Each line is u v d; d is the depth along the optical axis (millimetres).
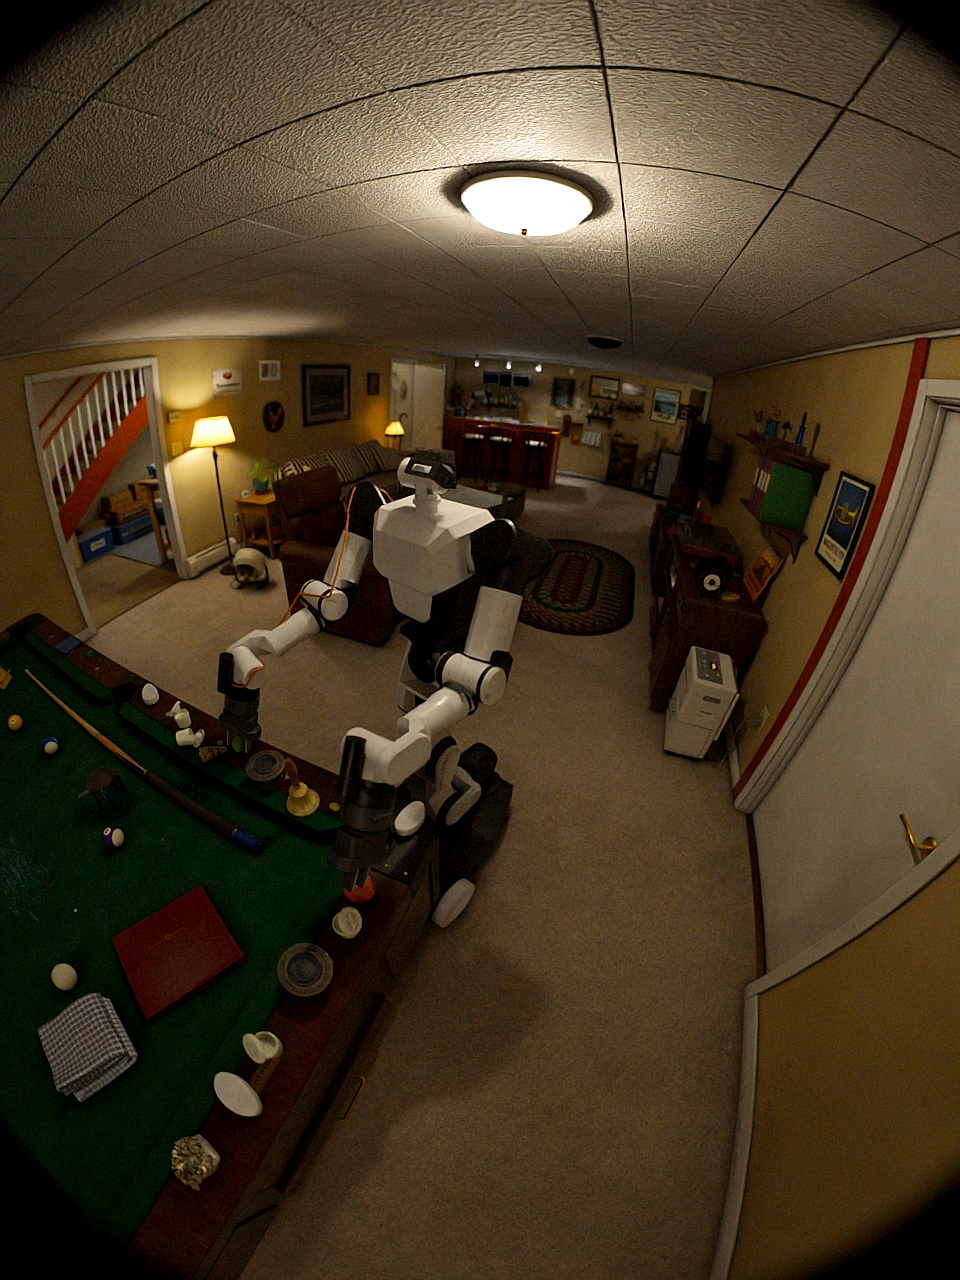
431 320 3017
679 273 1147
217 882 750
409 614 1032
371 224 953
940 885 550
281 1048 464
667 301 1569
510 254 1241
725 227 703
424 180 683
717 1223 407
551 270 1396
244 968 607
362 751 646
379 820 654
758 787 1761
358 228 978
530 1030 1056
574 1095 859
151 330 2110
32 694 1092
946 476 853
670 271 1150
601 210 778
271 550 3931
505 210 725
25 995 380
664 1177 584
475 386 7979
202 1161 247
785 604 1911
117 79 162
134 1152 240
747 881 1525
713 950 1274
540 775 2054
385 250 1218
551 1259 386
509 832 1764
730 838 1728
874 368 1144
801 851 1294
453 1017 1085
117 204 493
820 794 1305
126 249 750
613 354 4305
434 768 1276
